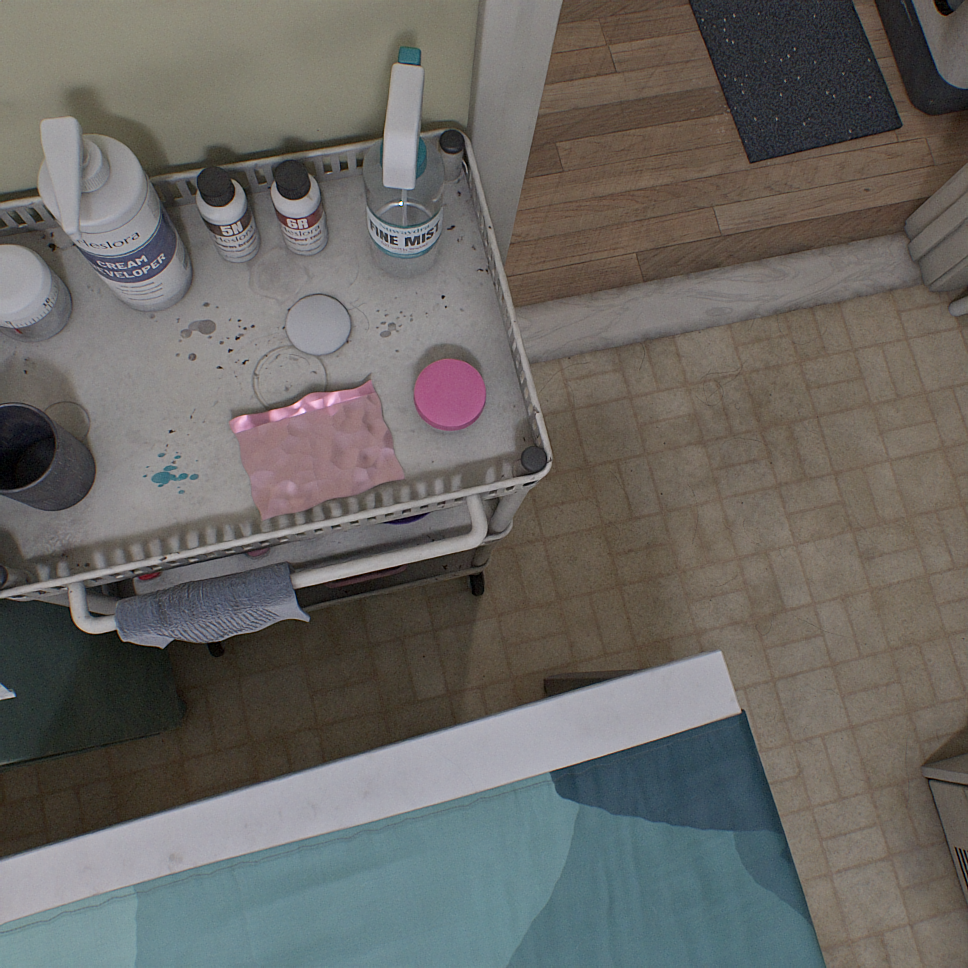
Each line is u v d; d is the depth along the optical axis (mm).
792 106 1741
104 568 699
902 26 1734
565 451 1582
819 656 1551
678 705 735
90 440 764
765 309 1664
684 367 1631
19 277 723
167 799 1419
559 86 1719
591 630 1526
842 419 1638
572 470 1577
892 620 1574
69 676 947
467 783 710
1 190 772
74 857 676
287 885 684
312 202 737
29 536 745
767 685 1534
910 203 1735
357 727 1464
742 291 1665
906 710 1546
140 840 682
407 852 695
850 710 1538
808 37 1775
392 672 1485
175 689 1352
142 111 718
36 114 693
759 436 1618
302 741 1452
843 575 1582
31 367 772
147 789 1419
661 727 731
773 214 1706
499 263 775
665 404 1615
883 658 1560
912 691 1553
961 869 1467
